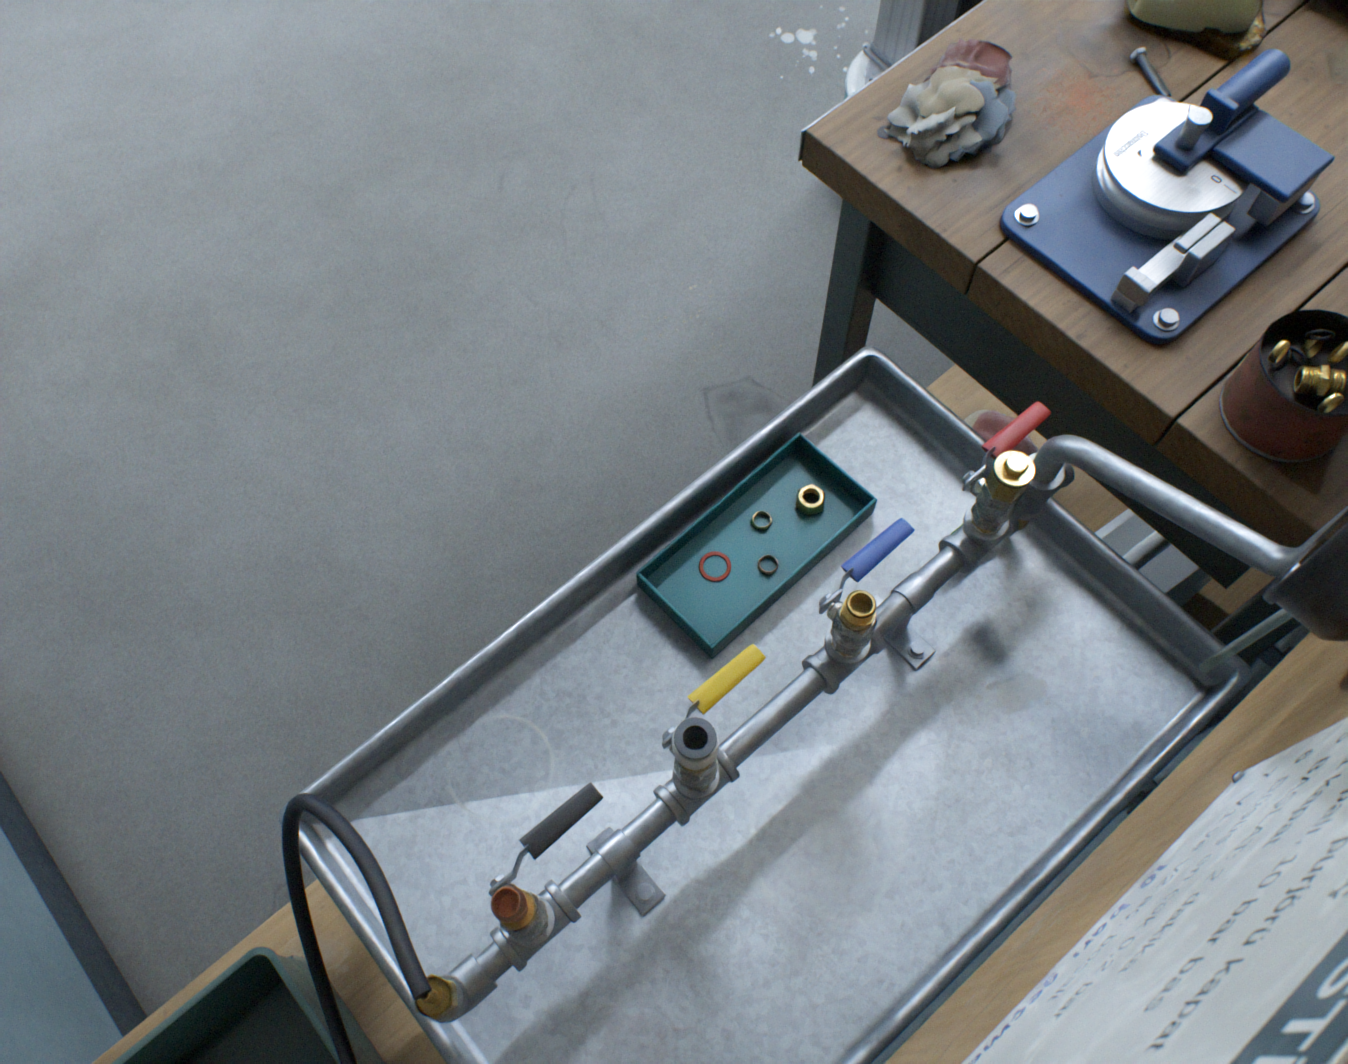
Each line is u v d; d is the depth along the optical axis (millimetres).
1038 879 814
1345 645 579
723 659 940
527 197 2151
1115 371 882
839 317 1224
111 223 2176
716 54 2286
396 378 1991
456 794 903
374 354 2015
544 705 930
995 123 960
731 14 2332
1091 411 1025
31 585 1854
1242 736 601
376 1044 1108
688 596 961
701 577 968
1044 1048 362
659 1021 824
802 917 850
